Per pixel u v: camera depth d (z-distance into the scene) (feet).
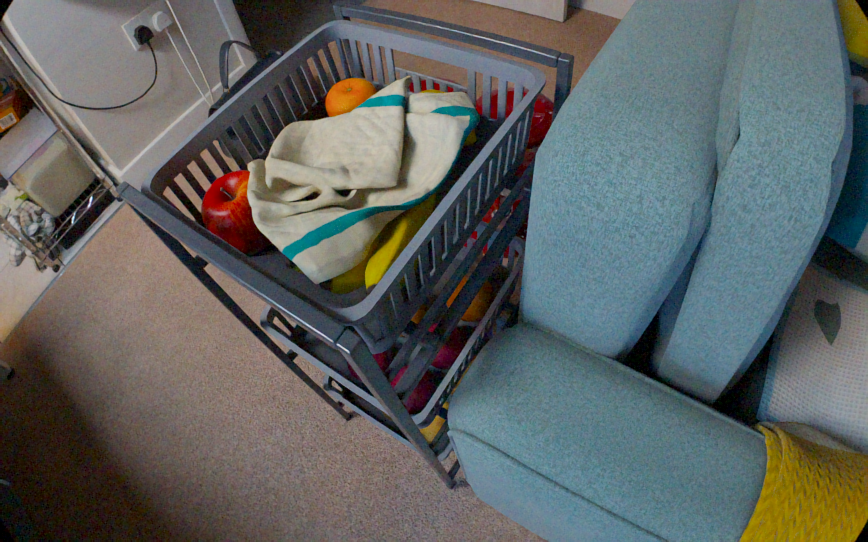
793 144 0.591
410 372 1.186
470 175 1.053
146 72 3.955
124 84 3.807
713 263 0.818
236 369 3.365
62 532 2.712
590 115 0.787
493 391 1.146
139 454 3.045
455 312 1.265
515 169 1.420
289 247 1.088
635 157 0.735
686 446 1.001
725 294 0.856
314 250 1.084
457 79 4.948
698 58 0.851
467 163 1.483
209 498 2.853
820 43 0.663
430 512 2.724
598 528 1.020
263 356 3.405
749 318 0.862
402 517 2.721
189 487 2.899
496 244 1.369
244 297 3.704
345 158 1.326
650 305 0.980
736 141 0.676
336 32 1.527
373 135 1.297
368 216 1.125
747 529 0.855
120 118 3.930
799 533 0.804
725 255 0.783
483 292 2.002
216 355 3.443
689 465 0.976
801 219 0.622
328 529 2.710
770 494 0.873
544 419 1.082
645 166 0.729
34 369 3.511
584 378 1.125
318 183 1.238
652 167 0.724
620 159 0.745
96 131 3.759
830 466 0.914
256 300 3.677
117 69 3.671
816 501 0.831
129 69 3.780
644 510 0.952
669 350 1.153
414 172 1.259
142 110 4.108
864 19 2.399
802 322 1.665
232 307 1.676
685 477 0.963
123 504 2.838
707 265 0.836
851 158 1.852
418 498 2.777
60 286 4.005
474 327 2.108
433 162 1.248
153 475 2.954
